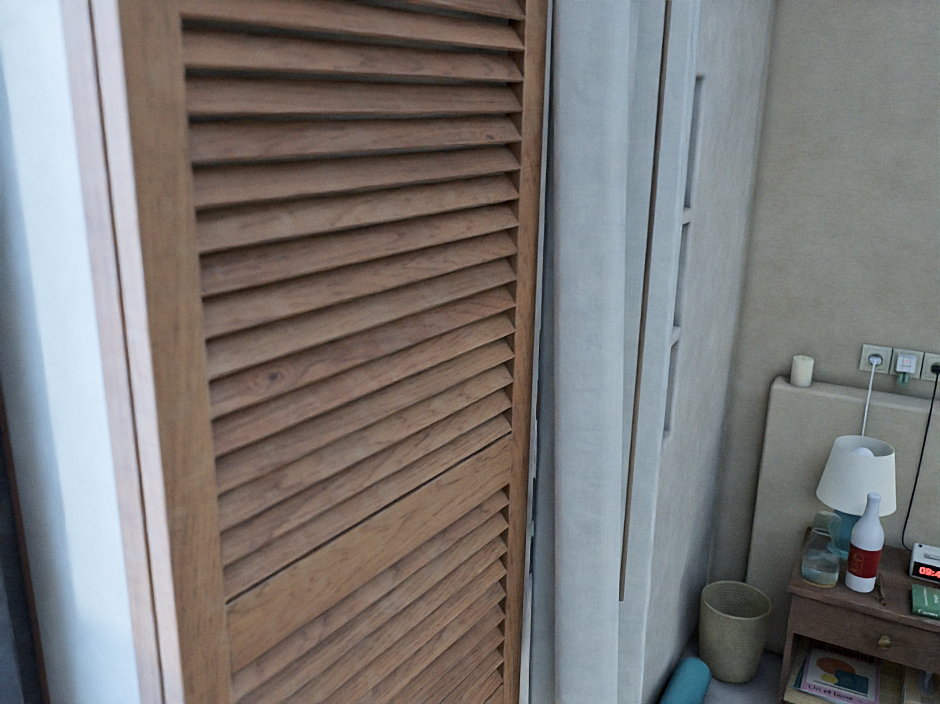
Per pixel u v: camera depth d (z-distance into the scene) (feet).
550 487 3.923
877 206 8.183
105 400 2.128
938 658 7.358
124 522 2.218
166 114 1.906
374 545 2.879
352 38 2.622
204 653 2.301
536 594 4.079
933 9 7.574
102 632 2.552
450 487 3.231
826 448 8.601
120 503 2.205
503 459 3.552
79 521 2.464
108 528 2.404
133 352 2.016
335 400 2.589
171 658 2.250
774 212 8.646
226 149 2.081
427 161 2.814
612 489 3.652
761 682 8.977
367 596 2.928
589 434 3.582
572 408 3.557
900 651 7.501
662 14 3.258
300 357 2.480
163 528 2.124
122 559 2.409
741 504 9.598
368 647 3.005
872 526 7.534
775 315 8.897
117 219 1.928
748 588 9.216
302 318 2.465
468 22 2.893
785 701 8.288
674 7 3.241
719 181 7.391
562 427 3.587
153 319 1.974
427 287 2.946
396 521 2.965
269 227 2.253
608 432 3.580
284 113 2.210
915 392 8.436
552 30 3.393
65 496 2.466
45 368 2.357
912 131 7.887
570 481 3.644
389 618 3.041
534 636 4.143
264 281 2.249
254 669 2.524
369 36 2.696
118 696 2.598
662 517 7.466
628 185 3.477
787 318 8.847
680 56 3.288
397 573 3.065
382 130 2.592
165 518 2.111
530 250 3.429
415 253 2.875
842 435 8.494
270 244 2.322
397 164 2.684
